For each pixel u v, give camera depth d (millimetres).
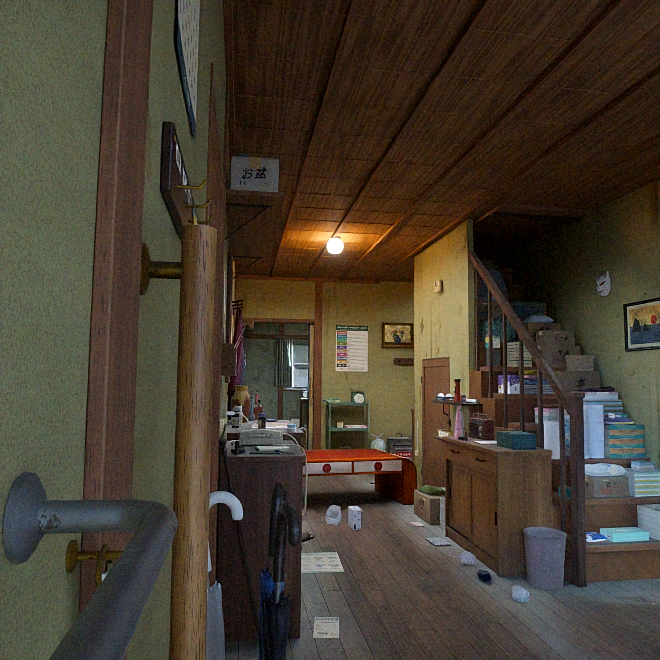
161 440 681
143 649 573
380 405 7303
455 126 2909
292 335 10904
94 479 339
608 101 2618
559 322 4718
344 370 7265
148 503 241
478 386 4272
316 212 4440
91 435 341
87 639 114
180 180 700
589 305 4311
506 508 3146
